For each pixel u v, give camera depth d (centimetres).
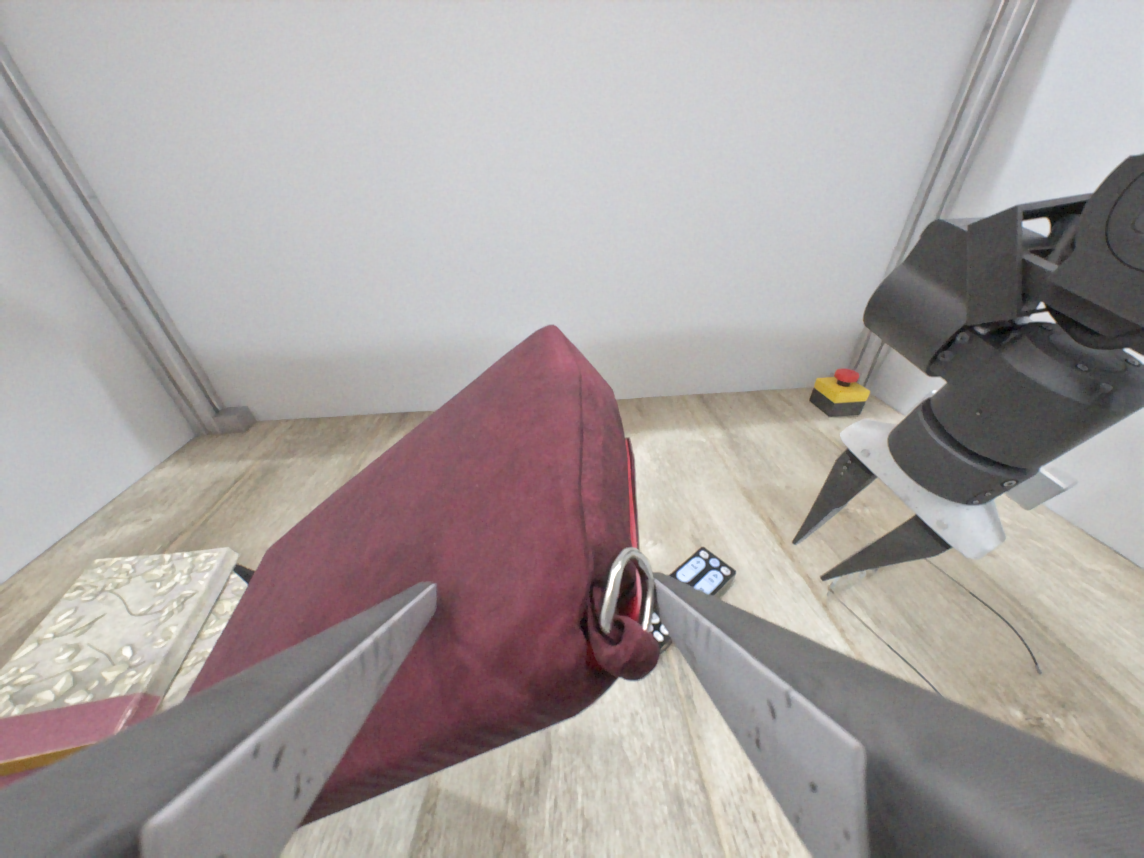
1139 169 13.4
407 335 68.1
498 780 29.7
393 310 65.5
